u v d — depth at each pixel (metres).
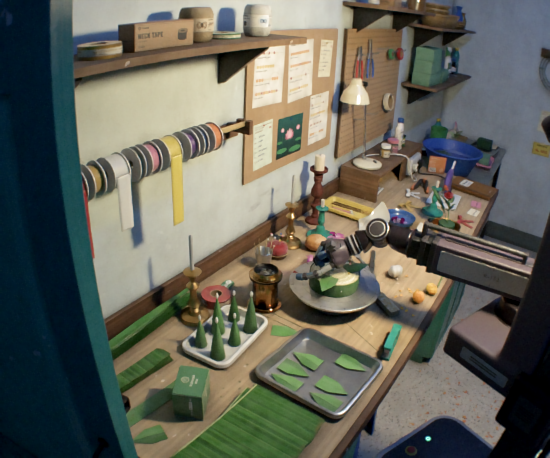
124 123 1.089
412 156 2.441
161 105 1.173
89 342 0.554
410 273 1.614
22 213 0.512
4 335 0.652
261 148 1.599
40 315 0.583
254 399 1.048
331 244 1.264
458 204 2.173
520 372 0.956
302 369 1.175
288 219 1.717
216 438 0.938
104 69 0.761
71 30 0.415
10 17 0.396
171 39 0.938
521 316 0.943
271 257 1.589
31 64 0.410
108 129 1.053
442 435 1.653
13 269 0.560
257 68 1.445
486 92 3.354
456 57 3.203
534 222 3.466
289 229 1.730
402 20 2.245
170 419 1.006
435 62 2.543
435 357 2.436
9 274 0.569
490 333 1.101
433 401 2.139
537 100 3.124
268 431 0.964
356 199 2.160
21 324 0.612
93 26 0.918
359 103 1.813
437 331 2.260
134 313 1.288
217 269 1.578
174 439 0.954
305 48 1.641
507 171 3.474
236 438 0.942
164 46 0.929
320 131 1.921
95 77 0.972
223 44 1.007
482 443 1.594
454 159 2.627
